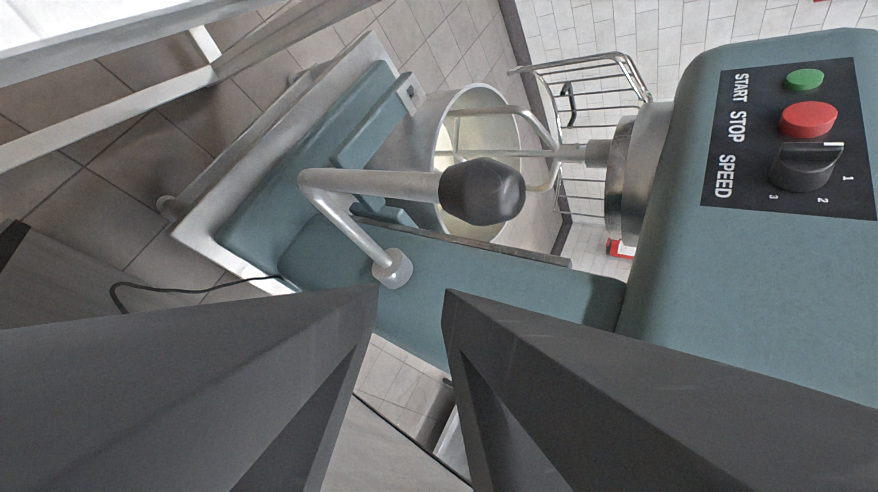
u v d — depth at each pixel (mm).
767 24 1305
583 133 2244
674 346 212
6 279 331
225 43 837
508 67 1976
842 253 198
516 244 2440
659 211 287
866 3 1116
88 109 661
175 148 791
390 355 1540
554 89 2074
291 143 637
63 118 635
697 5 1372
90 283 482
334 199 734
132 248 754
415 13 1334
